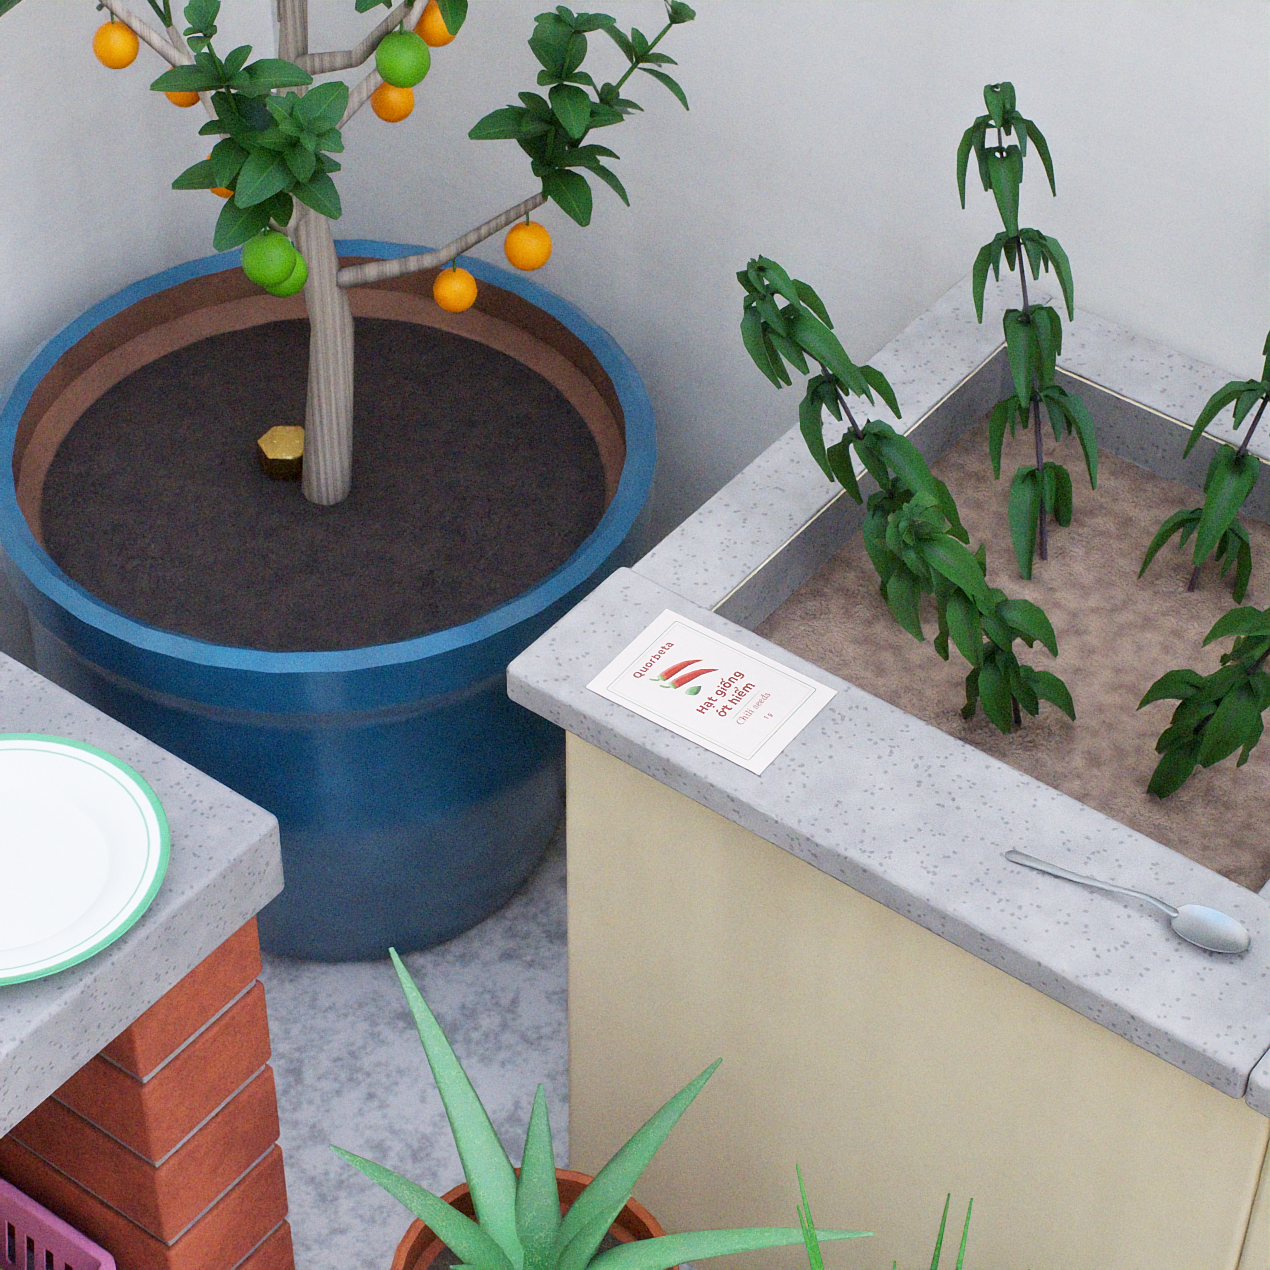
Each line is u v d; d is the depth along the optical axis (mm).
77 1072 1762
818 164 1989
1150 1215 1662
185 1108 1765
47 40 2064
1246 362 1859
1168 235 1842
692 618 1690
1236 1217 1617
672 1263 1729
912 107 1912
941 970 1656
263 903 1707
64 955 1584
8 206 2104
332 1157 2060
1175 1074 1582
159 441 2099
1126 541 1824
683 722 1629
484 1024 2143
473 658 1907
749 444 2182
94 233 2190
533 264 1897
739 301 2106
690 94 2025
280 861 1703
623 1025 1887
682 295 2139
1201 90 1768
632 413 2053
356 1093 2099
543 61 1791
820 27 1922
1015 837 1574
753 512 1769
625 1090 1927
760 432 2167
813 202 2010
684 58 2010
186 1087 1756
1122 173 1838
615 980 1864
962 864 1561
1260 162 1771
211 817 1680
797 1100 1813
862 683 1736
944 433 1873
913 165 1938
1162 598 1790
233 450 2093
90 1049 1626
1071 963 1514
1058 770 1688
